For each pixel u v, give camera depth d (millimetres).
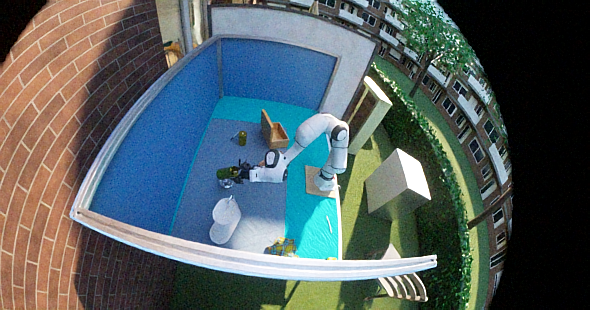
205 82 1311
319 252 1106
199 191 1301
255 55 1373
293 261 321
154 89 617
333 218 1225
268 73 1547
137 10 367
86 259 504
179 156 1160
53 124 277
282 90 1713
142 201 783
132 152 640
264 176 894
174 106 917
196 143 1461
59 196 364
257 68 1513
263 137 1577
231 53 1381
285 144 1493
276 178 859
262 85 1703
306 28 1063
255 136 1579
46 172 290
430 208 1620
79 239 472
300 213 1241
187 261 315
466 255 620
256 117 1716
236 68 1546
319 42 1167
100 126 523
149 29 537
